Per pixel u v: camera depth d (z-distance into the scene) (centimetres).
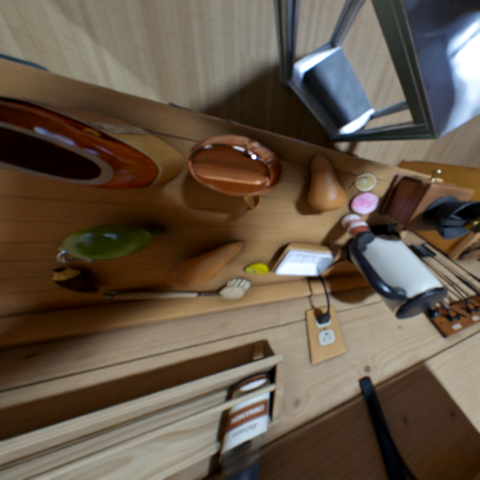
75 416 19.0
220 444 19.0
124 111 16.4
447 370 33.4
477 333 44.0
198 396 21.1
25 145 13.5
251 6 62.3
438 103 25.8
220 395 22.4
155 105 16.9
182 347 27.1
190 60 65.0
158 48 60.9
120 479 15.9
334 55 62.2
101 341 25.3
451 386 30.9
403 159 130.3
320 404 24.6
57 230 20.3
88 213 20.3
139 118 17.0
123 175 13.9
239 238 30.0
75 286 23.4
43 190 17.8
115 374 22.6
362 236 27.7
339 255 43.8
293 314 36.8
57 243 21.1
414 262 32.0
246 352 28.4
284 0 30.8
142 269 27.2
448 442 24.1
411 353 34.9
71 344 24.3
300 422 22.5
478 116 129.9
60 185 18.0
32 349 22.9
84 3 51.3
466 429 25.8
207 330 30.0
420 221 30.4
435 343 38.4
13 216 18.2
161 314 29.2
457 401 28.9
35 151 13.8
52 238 20.6
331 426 22.8
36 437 14.7
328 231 36.8
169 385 22.8
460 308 49.5
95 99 15.4
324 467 19.7
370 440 22.5
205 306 32.3
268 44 69.5
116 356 24.2
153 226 23.8
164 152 17.4
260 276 38.2
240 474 15.9
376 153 118.7
